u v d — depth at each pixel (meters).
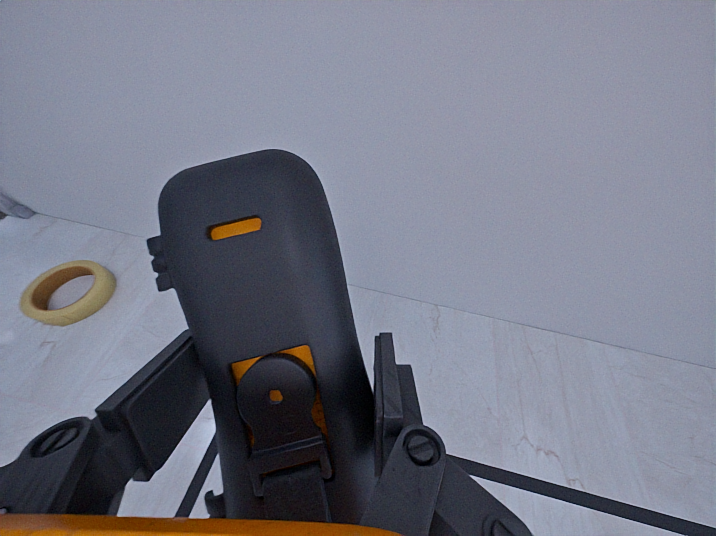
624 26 0.144
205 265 0.087
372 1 0.158
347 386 0.092
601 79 0.164
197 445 0.312
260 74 0.206
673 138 0.181
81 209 0.443
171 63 0.214
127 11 0.190
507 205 0.254
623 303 0.335
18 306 0.390
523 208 0.253
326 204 0.100
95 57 0.223
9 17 0.212
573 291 0.337
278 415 0.087
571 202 0.237
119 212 0.424
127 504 0.280
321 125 0.229
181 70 0.216
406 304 0.441
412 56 0.175
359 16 0.165
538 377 0.388
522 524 0.054
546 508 0.304
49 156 0.346
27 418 0.315
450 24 0.159
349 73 0.192
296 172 0.091
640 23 0.142
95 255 0.449
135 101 0.250
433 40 0.166
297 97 0.214
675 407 0.379
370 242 0.346
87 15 0.198
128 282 0.425
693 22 0.138
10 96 0.278
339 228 0.337
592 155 0.201
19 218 0.481
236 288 0.087
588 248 0.275
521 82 0.174
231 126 0.249
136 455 0.076
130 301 0.407
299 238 0.088
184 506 0.282
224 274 0.087
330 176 0.272
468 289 0.386
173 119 0.257
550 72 0.167
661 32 0.143
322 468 0.085
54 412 0.320
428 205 0.275
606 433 0.353
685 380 0.402
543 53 0.160
